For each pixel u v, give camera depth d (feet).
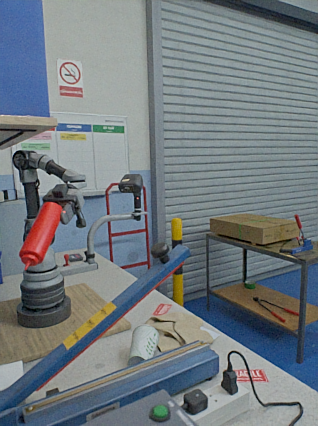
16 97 2.352
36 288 3.377
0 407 1.840
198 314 9.381
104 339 3.225
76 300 4.031
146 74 9.019
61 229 8.291
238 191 11.010
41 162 3.259
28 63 2.366
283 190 12.098
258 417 2.176
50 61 7.711
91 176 8.486
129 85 8.798
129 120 8.911
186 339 3.033
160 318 3.481
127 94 8.797
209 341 3.061
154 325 3.312
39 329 3.347
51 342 3.093
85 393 2.125
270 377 2.579
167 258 2.341
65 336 3.194
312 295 10.458
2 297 4.347
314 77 12.290
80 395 2.108
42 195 7.902
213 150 10.184
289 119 11.849
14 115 2.359
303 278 6.682
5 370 2.253
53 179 8.004
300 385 2.472
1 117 2.226
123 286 4.583
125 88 8.749
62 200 2.842
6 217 5.097
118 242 9.162
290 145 12.012
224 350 2.977
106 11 8.251
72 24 7.867
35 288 3.377
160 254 2.276
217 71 9.902
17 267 5.266
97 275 5.075
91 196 8.596
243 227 8.102
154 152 9.129
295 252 7.059
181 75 9.267
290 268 12.834
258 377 2.582
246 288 9.429
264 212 11.710
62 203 2.865
